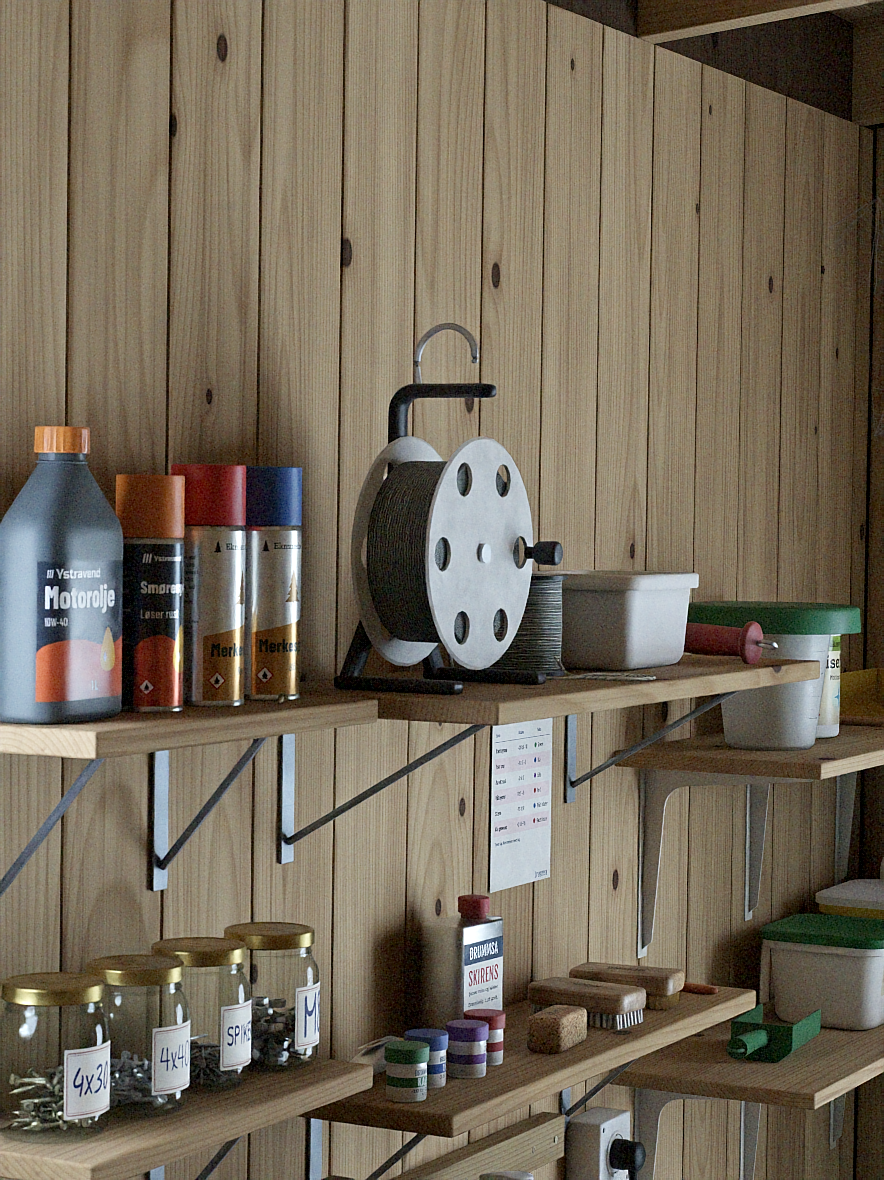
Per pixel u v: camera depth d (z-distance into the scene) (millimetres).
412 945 2757
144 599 2140
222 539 2213
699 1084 3142
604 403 3134
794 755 3159
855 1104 4006
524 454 2953
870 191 3934
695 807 3411
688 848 3400
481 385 2461
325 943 2600
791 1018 3483
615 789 3193
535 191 2959
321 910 2591
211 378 2395
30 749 1992
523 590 2553
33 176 2156
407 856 2745
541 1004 2868
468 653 2457
